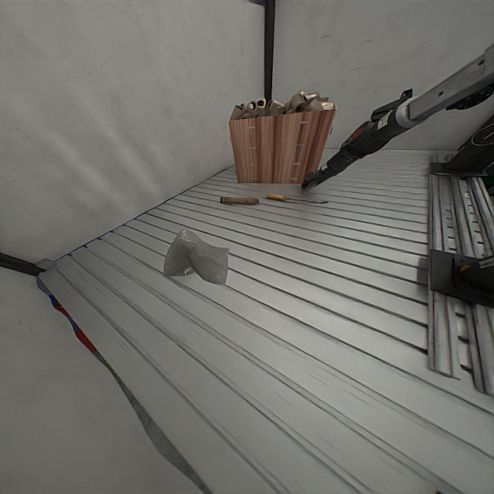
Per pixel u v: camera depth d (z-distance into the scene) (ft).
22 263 1.354
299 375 0.747
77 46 1.134
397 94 2.177
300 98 1.443
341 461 0.567
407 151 2.497
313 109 1.474
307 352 0.806
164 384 0.784
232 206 1.940
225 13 1.753
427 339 0.785
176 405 0.725
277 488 0.561
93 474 0.465
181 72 1.703
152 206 2.155
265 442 0.618
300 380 0.734
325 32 2.059
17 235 1.329
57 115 1.209
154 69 1.509
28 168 1.213
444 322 0.777
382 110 1.713
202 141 2.295
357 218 1.498
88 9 1.105
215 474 0.580
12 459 0.398
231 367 0.800
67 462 0.452
